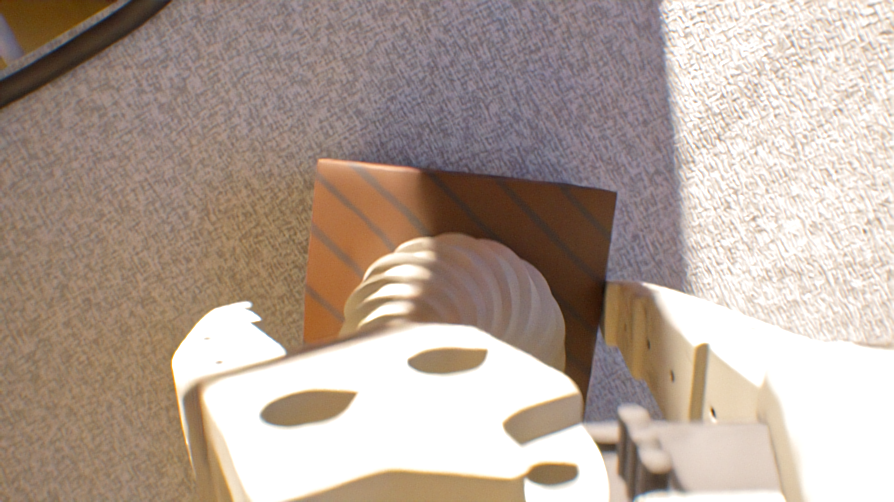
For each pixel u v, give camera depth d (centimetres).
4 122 14.7
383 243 10.8
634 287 10.3
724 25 14.1
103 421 15.7
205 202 14.9
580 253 10.8
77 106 14.6
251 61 14.4
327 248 10.8
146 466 15.9
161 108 14.6
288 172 14.8
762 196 14.7
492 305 8.8
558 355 10.0
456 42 14.3
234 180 14.8
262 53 14.4
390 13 14.2
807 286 14.9
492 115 14.5
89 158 14.8
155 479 15.9
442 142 14.6
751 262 14.9
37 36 56.1
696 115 14.4
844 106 14.3
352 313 9.6
